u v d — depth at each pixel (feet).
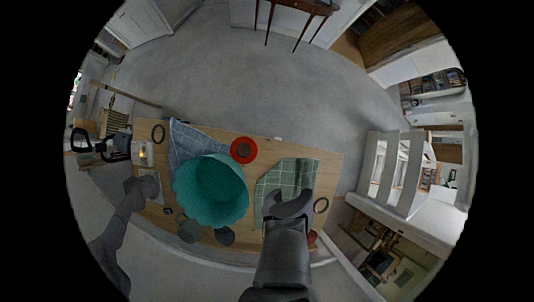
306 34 3.445
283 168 1.277
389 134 3.165
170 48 2.929
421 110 3.559
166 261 0.558
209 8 2.909
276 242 0.384
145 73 2.798
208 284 0.547
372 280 3.614
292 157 1.280
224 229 1.093
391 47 2.165
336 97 4.175
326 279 0.755
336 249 1.257
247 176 1.230
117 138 1.110
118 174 1.308
